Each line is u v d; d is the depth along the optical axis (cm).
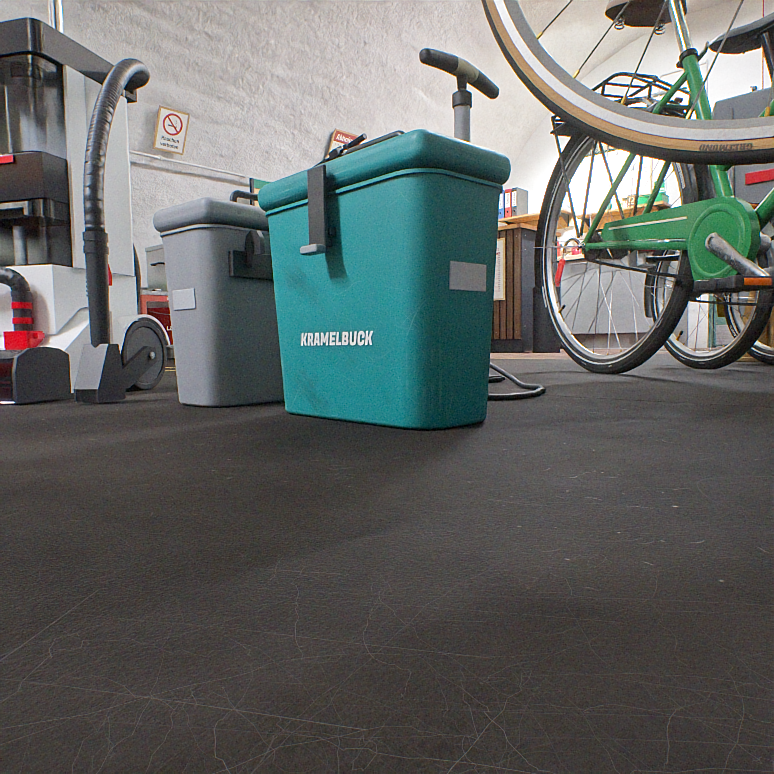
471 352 69.3
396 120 567.1
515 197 680.0
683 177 139.2
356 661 18.7
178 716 16.1
